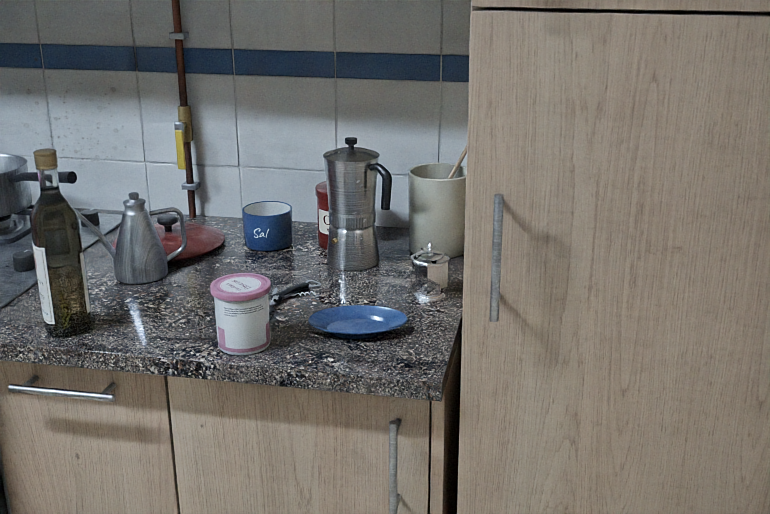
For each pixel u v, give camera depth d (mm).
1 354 1401
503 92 1144
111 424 1457
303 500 1438
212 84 1854
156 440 1452
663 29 1084
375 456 1385
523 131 1156
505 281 1229
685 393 1236
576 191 1170
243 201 1930
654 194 1152
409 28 1743
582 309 1222
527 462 1317
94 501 1518
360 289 1580
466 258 1228
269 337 1379
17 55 1912
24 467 1521
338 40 1776
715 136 1115
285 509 1450
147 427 1446
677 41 1086
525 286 1226
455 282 1607
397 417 1355
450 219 1681
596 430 1279
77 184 1989
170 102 1885
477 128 1166
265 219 1722
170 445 1450
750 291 1172
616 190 1160
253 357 1347
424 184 1662
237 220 1919
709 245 1161
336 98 1818
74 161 1972
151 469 1473
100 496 1512
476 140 1171
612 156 1146
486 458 1327
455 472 1552
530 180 1176
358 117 1821
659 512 1305
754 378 1210
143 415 1440
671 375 1231
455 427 1503
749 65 1080
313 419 1384
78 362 1379
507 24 1115
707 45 1081
